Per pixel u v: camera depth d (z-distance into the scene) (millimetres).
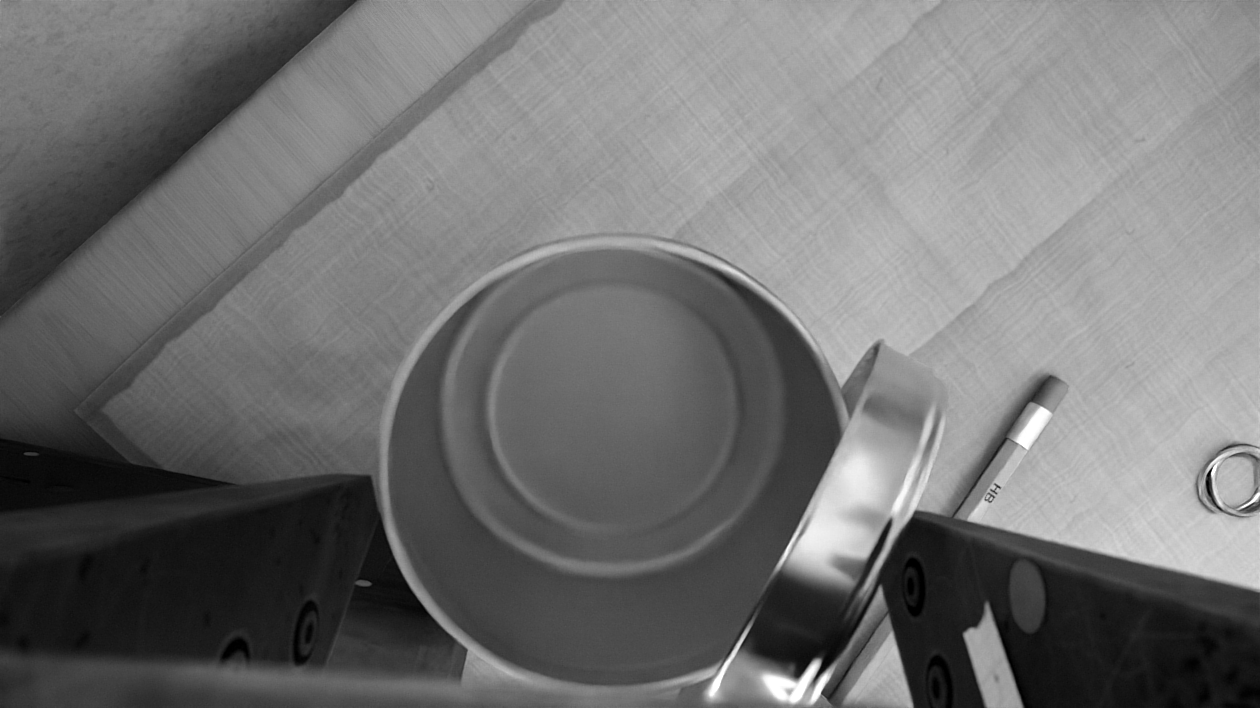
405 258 231
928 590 111
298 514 99
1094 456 249
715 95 232
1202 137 241
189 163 226
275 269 229
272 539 92
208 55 250
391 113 228
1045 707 80
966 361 244
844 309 240
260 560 89
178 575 72
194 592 75
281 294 230
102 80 223
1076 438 248
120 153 261
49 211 259
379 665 169
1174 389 249
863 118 235
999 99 237
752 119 233
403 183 229
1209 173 243
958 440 246
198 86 261
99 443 232
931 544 111
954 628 102
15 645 53
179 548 72
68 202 262
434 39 227
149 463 233
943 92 236
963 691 98
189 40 237
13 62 193
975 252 241
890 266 239
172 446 233
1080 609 75
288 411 234
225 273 229
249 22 252
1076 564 79
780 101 233
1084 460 249
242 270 229
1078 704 75
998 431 247
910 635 116
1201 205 244
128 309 229
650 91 231
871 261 239
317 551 107
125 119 247
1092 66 237
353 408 235
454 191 230
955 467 247
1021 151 239
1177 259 245
